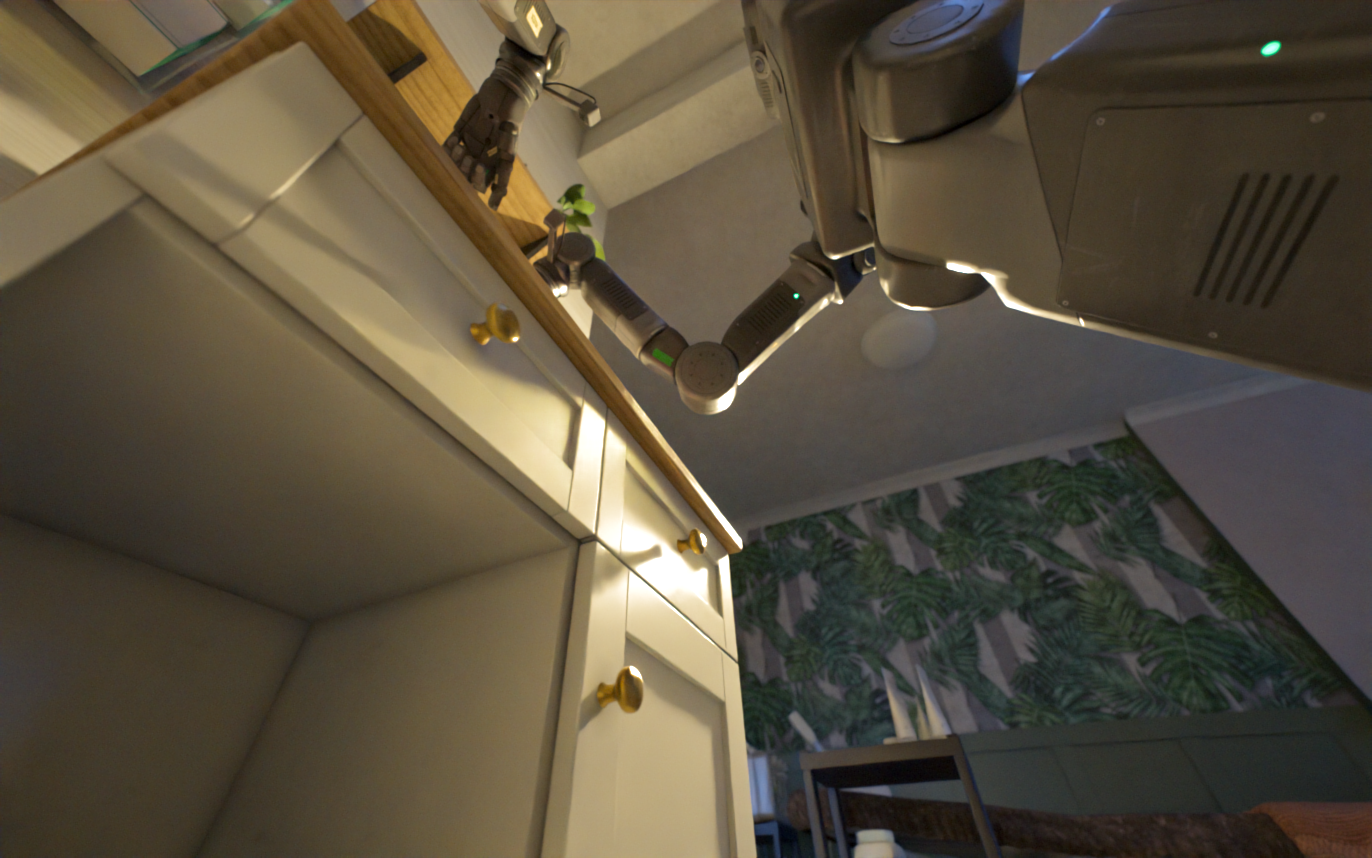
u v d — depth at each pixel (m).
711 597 0.728
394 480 0.398
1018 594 3.078
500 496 0.416
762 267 2.515
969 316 2.758
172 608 0.476
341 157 0.354
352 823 0.403
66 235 0.227
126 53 0.609
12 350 0.305
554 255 0.839
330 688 0.498
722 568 0.787
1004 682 2.867
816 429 3.364
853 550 3.634
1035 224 0.432
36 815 0.389
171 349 0.306
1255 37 0.301
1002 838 1.418
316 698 0.497
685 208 2.298
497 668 0.430
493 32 1.580
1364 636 2.428
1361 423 2.878
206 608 0.496
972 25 0.404
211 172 0.266
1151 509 3.071
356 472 0.389
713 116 1.816
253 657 0.516
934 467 3.676
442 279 0.407
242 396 0.333
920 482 3.713
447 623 0.483
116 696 0.434
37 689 0.403
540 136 1.660
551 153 1.699
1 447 0.360
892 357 2.840
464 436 0.380
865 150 0.561
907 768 1.394
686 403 0.854
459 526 0.445
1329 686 2.438
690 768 0.530
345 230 0.337
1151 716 2.580
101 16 0.588
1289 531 2.722
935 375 3.052
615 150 1.886
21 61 0.550
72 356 0.309
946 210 0.469
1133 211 0.377
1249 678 2.536
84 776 0.410
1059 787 2.561
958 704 2.891
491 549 0.474
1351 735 2.335
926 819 1.504
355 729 0.455
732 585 3.861
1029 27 1.890
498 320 0.394
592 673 0.417
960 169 0.435
